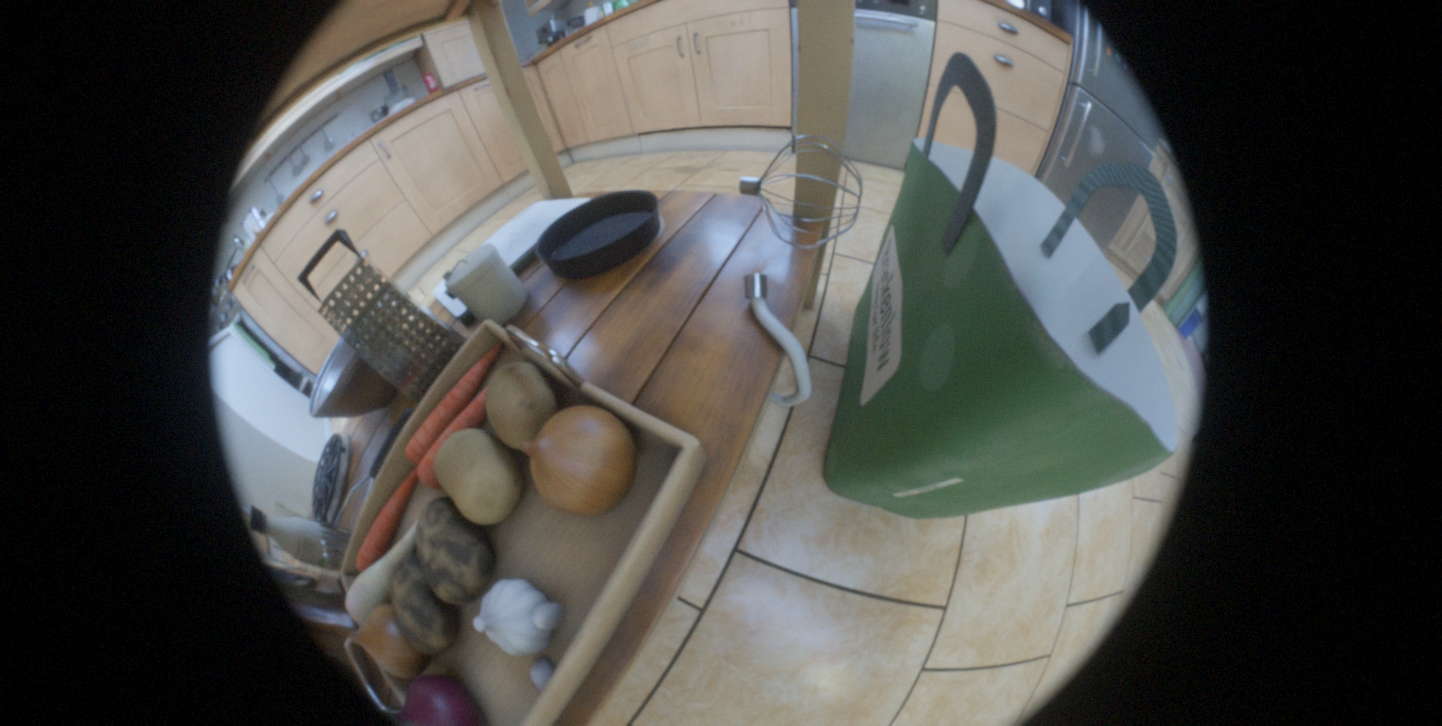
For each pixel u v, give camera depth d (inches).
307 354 16.77
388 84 18.46
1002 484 3.83
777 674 6.42
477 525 5.12
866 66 25.56
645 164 51.16
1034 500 3.41
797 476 12.82
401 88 22.20
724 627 8.42
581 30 32.67
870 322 11.92
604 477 4.85
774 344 8.96
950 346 4.22
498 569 4.78
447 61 26.27
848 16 5.18
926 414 4.75
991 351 2.97
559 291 12.80
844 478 9.65
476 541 4.46
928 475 5.07
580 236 15.94
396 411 9.10
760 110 39.58
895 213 11.03
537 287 13.28
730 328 9.63
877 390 8.25
